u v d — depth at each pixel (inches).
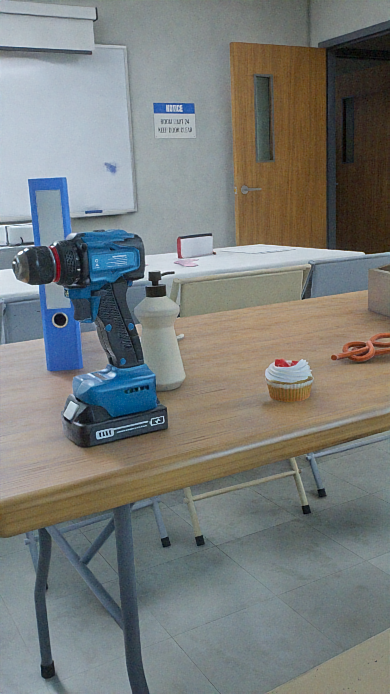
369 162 272.65
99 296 31.48
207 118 215.13
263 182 218.19
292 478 96.79
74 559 45.80
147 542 81.21
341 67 288.52
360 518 84.36
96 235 31.03
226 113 218.06
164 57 204.66
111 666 60.27
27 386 42.39
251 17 216.33
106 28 194.71
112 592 71.42
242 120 210.37
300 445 33.12
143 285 73.21
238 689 56.74
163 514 88.02
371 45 241.05
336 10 215.29
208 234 118.44
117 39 196.80
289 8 222.41
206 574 73.86
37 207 43.33
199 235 117.04
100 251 30.60
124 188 205.29
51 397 39.82
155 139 207.91
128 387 32.30
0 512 26.42
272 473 98.81
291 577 72.48
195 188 217.45
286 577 72.53
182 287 73.56
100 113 197.67
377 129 266.24
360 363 43.78
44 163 192.43
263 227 221.22
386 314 58.01
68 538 83.11
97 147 199.03
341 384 39.47
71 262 30.15
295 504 88.91
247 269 100.35
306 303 66.55
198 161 216.27
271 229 222.94
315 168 227.54
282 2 220.76
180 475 30.04
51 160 193.23
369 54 240.84
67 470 29.15
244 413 35.30
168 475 29.74
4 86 183.64
